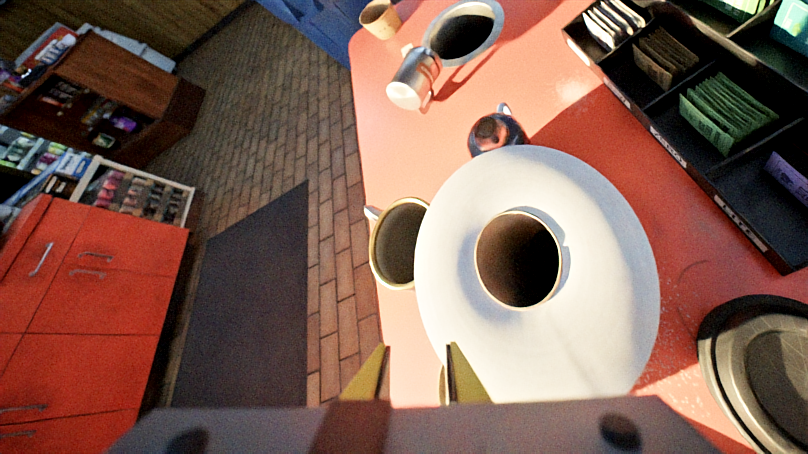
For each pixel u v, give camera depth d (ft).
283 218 6.048
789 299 0.682
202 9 15.101
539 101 1.533
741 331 0.665
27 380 4.084
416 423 0.184
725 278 0.899
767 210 0.923
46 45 8.878
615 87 1.286
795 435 0.571
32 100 9.575
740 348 0.652
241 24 14.559
